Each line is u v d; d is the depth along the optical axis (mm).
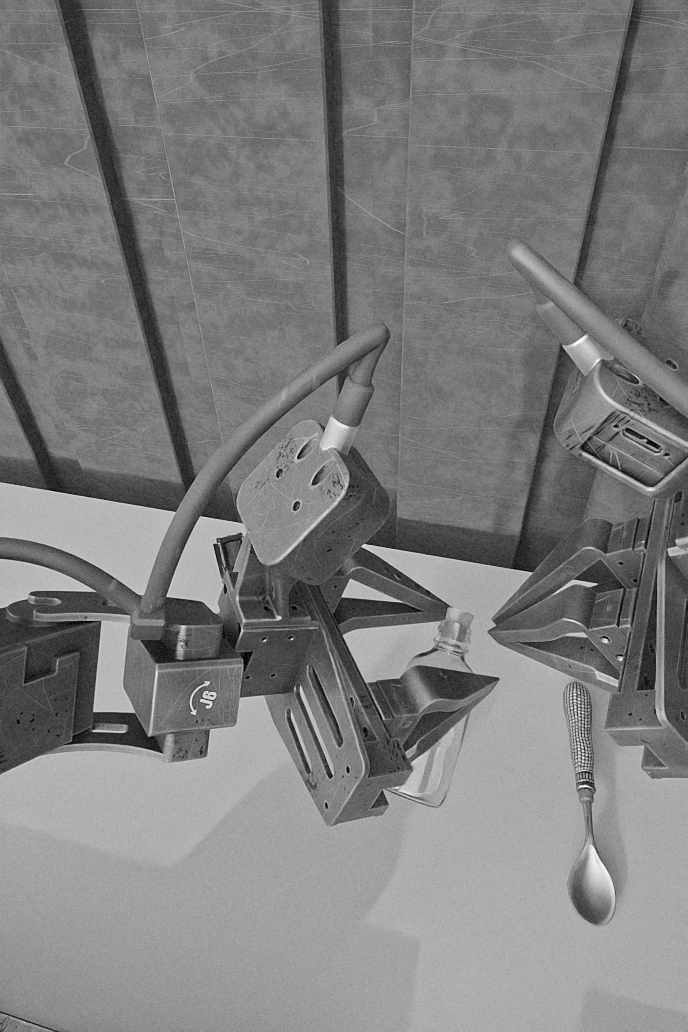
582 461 681
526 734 550
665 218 514
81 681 257
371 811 274
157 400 739
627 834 492
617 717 236
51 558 228
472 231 536
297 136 519
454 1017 417
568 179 494
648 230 522
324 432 243
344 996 426
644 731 227
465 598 652
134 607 238
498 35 447
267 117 515
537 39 443
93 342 705
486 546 768
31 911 465
